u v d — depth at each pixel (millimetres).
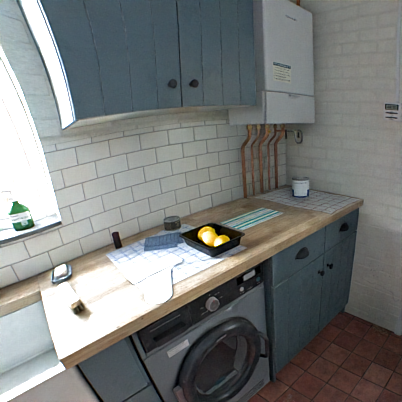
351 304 2006
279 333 1335
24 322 745
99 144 948
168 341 818
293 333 1453
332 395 1401
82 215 979
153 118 1106
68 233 947
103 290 787
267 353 1200
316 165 1777
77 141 870
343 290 1854
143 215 1221
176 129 1213
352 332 1865
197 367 928
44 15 513
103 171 1001
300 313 1448
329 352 1707
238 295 1067
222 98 1012
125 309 704
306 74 1379
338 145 1615
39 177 895
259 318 1230
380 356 1637
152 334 791
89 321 645
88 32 574
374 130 1427
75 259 990
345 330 1888
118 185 1076
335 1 1208
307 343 1642
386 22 1103
